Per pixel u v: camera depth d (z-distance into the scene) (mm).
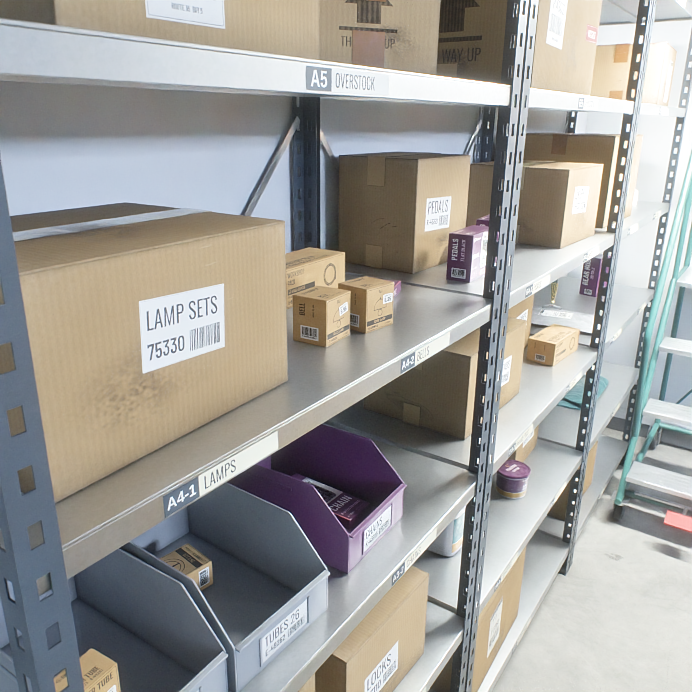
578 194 1824
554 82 1389
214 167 1265
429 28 903
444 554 1758
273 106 1370
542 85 1336
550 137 2179
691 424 2627
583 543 2661
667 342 2803
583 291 2885
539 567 2332
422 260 1508
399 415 1657
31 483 590
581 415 2306
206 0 615
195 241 679
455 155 1555
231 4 645
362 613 1039
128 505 591
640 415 2702
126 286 613
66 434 586
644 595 2373
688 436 3428
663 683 2001
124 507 588
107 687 774
